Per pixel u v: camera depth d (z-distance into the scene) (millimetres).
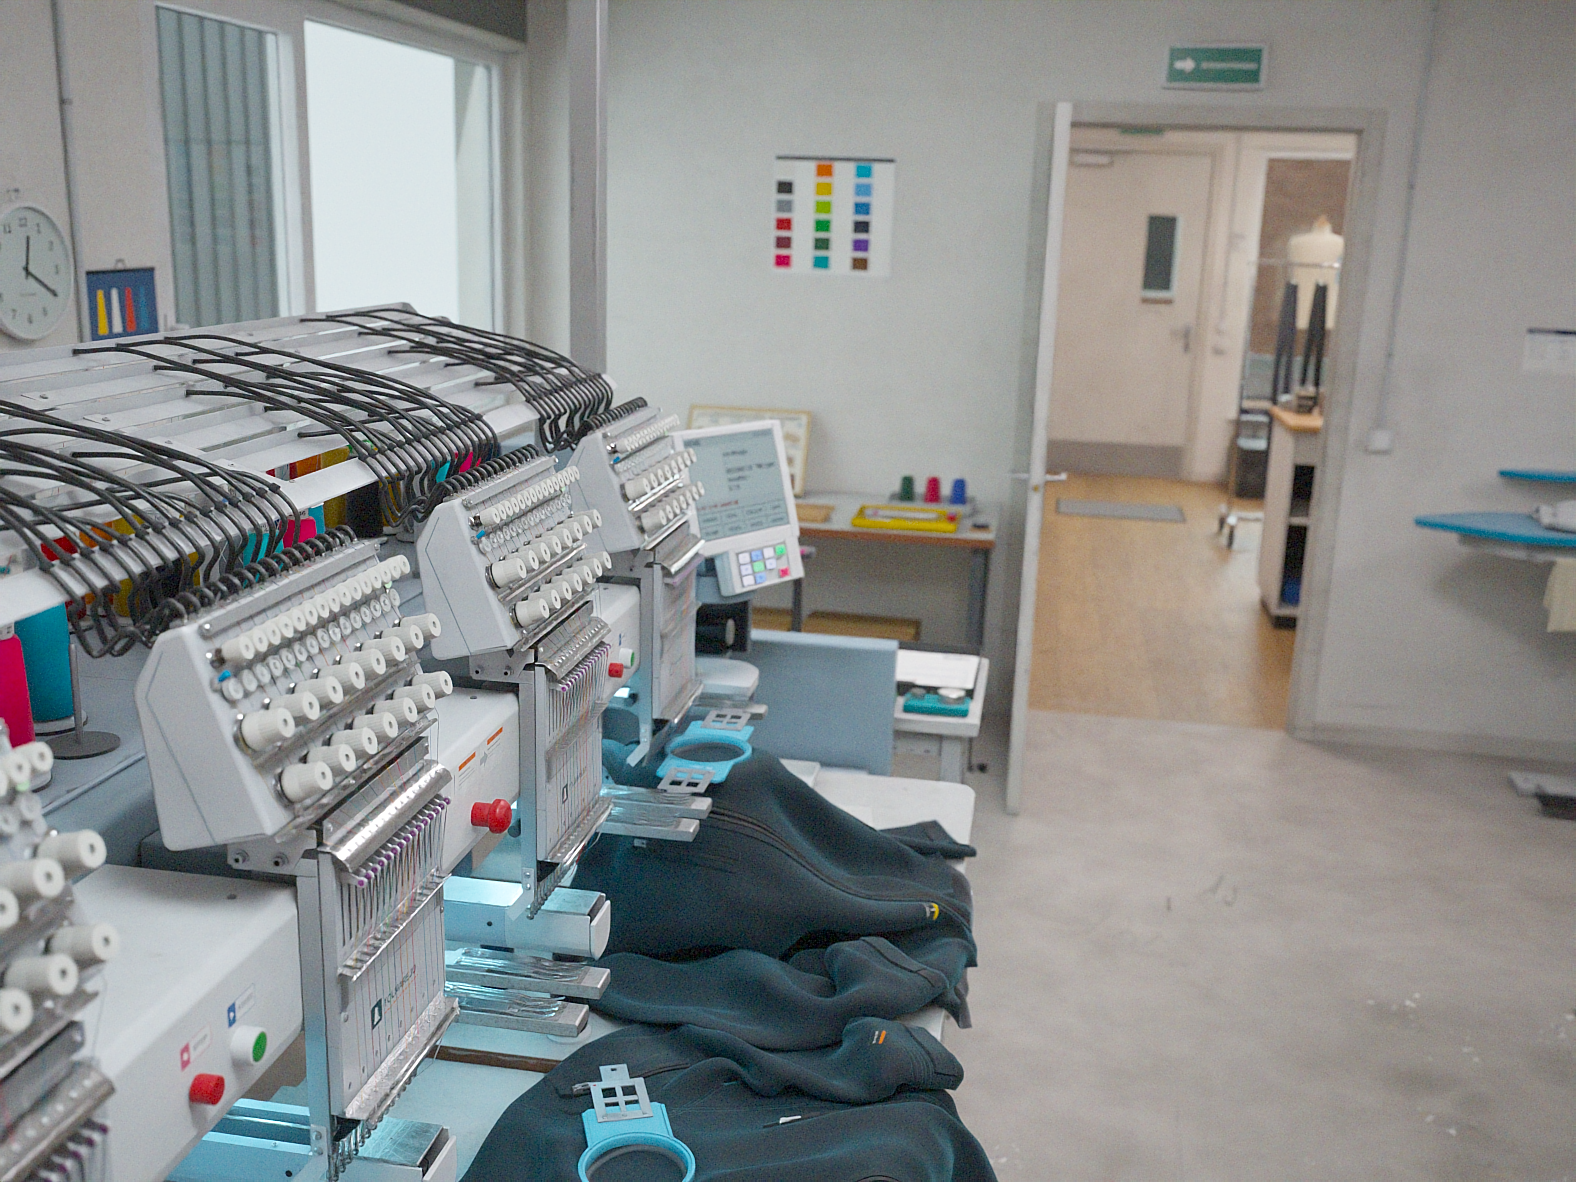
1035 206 5176
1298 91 4964
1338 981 3713
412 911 1155
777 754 2913
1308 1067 3330
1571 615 4620
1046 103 5092
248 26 3653
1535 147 4883
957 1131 1681
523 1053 1791
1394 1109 3182
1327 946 3892
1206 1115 3139
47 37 2831
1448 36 4851
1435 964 3815
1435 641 5303
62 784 1119
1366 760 5256
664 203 5406
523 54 5302
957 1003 1907
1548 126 4862
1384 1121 3139
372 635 1180
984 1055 3335
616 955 1952
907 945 2071
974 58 5112
